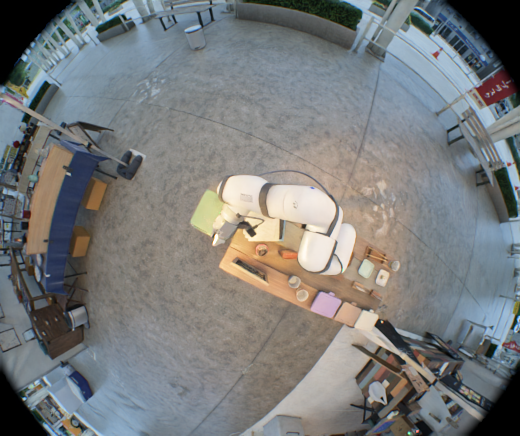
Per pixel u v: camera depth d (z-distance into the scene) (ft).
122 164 4.782
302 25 4.900
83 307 4.633
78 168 3.019
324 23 4.247
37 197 1.900
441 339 4.358
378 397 3.012
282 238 2.570
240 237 2.582
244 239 2.581
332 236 1.185
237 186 1.279
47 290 2.604
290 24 5.075
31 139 2.676
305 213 1.028
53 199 2.509
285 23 5.095
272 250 2.578
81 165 3.104
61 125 4.944
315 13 3.894
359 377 4.505
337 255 1.632
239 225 1.810
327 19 4.008
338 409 4.656
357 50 5.139
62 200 2.834
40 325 2.374
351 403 4.674
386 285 2.563
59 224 2.924
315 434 4.566
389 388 2.987
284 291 2.555
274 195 1.187
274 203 1.184
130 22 4.845
